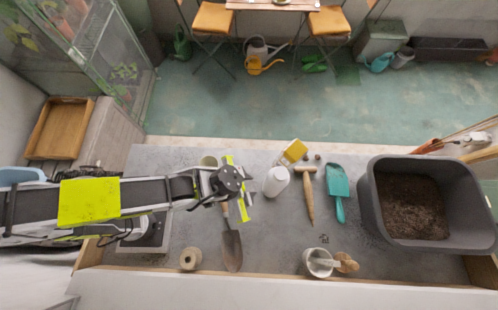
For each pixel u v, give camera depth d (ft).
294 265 2.081
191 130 5.882
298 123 5.964
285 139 5.769
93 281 1.559
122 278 1.572
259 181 2.418
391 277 2.041
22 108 3.881
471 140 4.093
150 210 1.048
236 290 1.534
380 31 5.995
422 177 2.283
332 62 6.864
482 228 1.854
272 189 1.896
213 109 6.157
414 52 6.301
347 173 2.454
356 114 6.080
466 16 6.012
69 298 1.441
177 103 6.243
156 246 2.051
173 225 2.232
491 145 3.996
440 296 1.524
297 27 6.583
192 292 1.524
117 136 4.521
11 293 1.482
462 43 6.687
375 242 2.162
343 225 2.229
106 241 2.154
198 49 7.050
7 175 3.243
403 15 6.071
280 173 1.699
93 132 3.866
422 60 6.850
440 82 6.537
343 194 2.314
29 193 0.846
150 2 6.062
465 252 1.711
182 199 1.250
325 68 6.653
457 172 2.070
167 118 6.040
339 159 2.523
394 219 2.116
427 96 6.325
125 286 1.542
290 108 6.165
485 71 6.705
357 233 2.198
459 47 6.819
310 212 2.193
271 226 2.226
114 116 4.391
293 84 6.514
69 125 3.891
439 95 6.341
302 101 6.263
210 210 2.292
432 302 1.502
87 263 1.904
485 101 6.254
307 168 2.388
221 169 1.200
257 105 6.208
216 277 1.630
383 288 1.552
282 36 6.911
